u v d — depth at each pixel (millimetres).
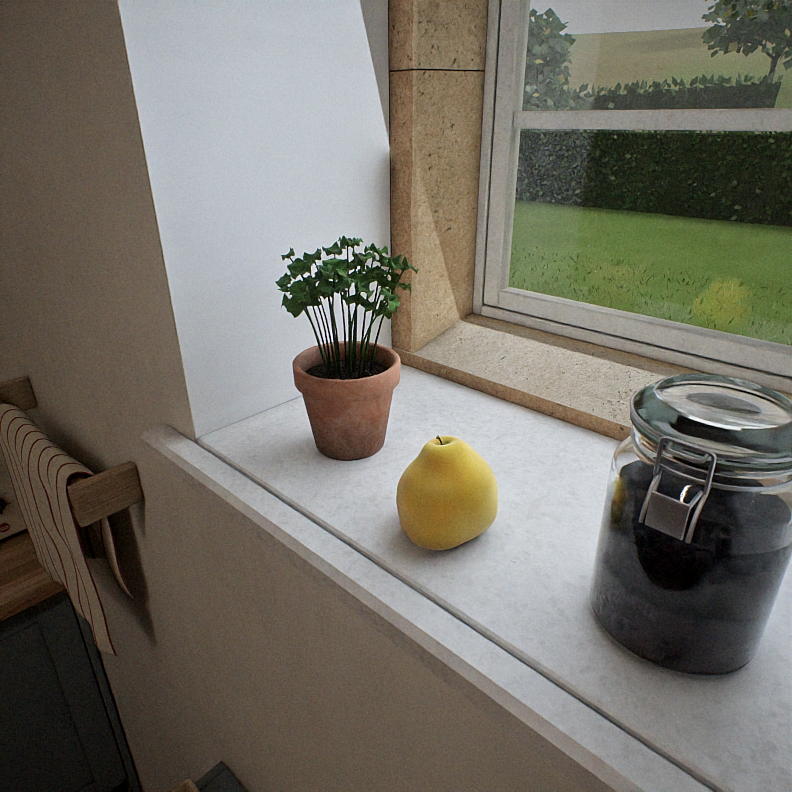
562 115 644
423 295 761
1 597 1229
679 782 304
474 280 790
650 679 358
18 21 599
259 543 600
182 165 533
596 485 542
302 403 700
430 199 713
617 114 605
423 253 738
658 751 323
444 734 471
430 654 385
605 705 343
